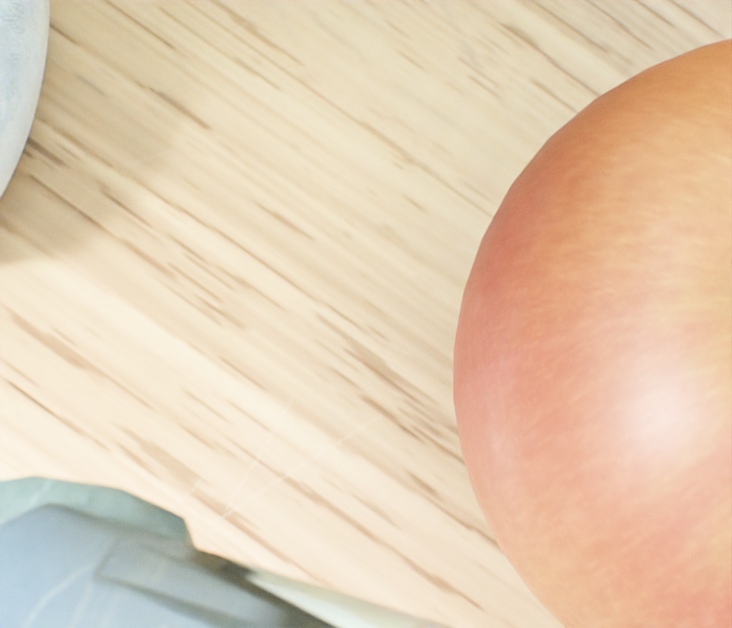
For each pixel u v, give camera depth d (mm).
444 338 221
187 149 223
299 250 221
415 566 212
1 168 208
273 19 229
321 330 219
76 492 53
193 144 223
